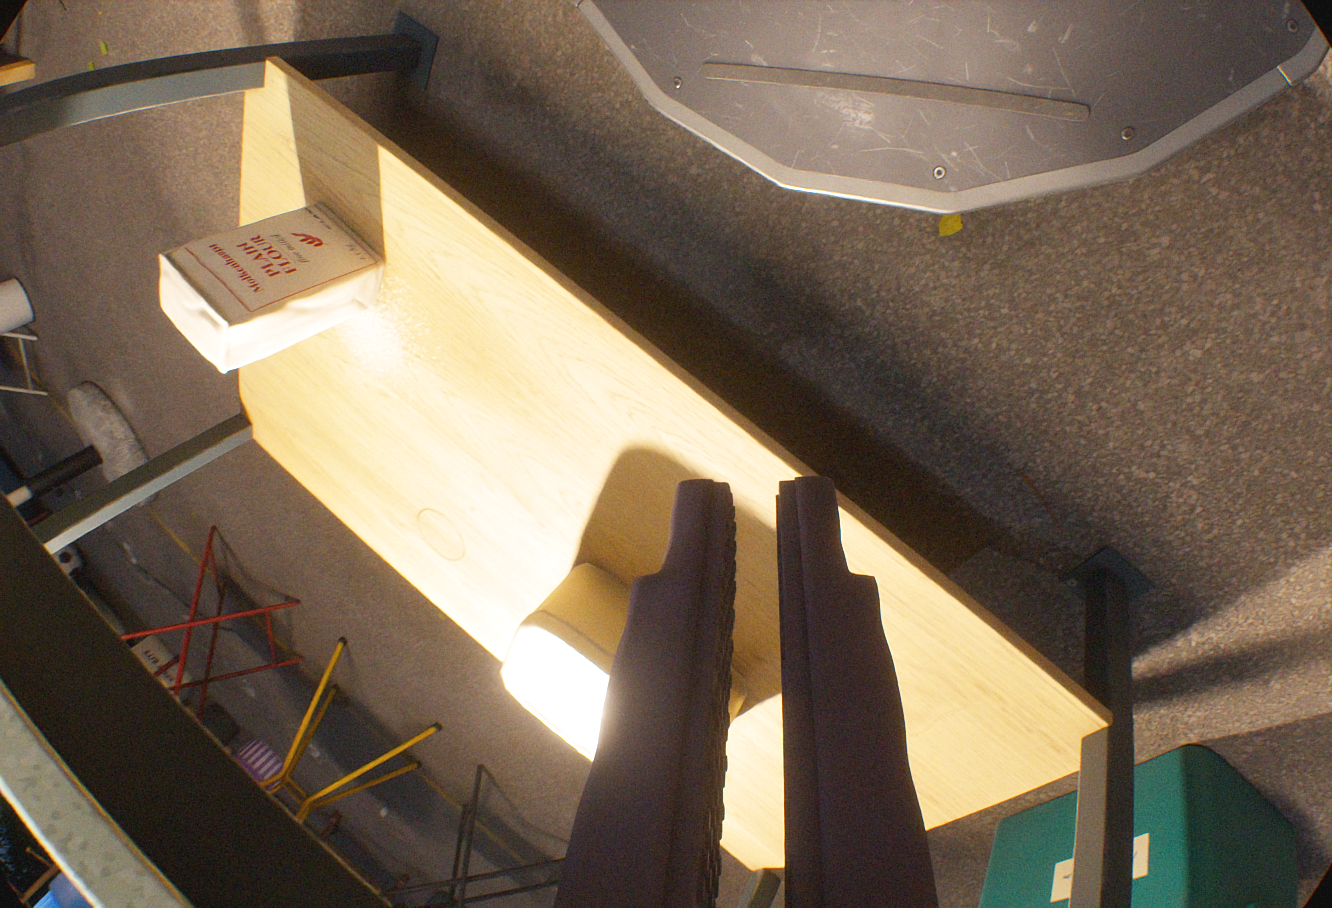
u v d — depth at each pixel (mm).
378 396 847
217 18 989
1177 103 333
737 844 970
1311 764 711
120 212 1441
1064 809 905
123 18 1107
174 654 3450
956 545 825
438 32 817
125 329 1725
